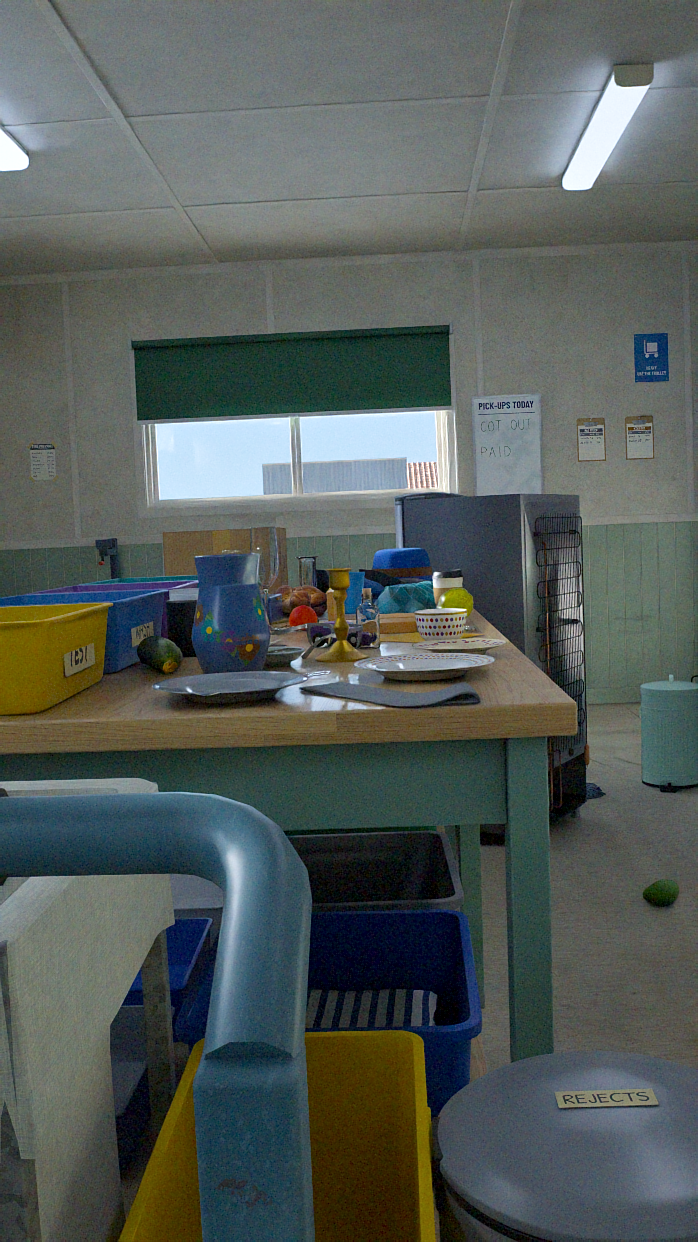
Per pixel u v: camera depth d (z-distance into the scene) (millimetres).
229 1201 258
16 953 730
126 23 3380
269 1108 255
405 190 5216
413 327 6427
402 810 1301
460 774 1295
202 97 3996
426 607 2434
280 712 1246
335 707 1263
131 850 330
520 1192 858
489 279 6440
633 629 6567
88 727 1253
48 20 3316
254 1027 265
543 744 1265
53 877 841
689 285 6398
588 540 6537
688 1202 830
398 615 2323
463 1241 898
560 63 3817
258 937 288
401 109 4196
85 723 1253
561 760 3871
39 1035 767
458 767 1295
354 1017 1713
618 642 6577
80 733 1254
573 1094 965
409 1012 1706
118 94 3929
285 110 4139
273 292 6493
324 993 1799
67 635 1387
